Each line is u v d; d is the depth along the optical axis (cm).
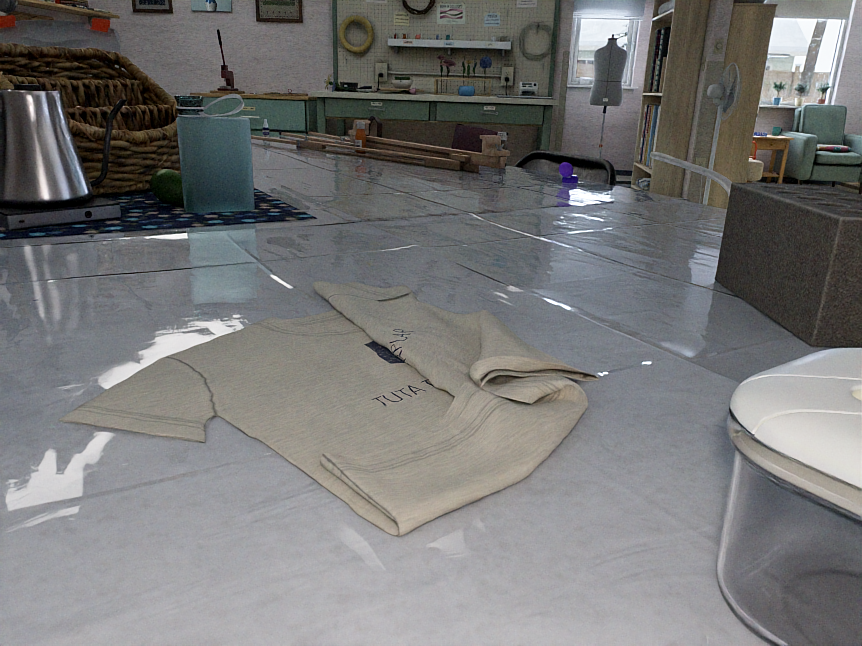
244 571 31.6
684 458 42.7
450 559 32.9
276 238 98.7
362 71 499.3
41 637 27.5
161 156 134.0
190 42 507.2
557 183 167.2
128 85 142.0
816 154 725.1
